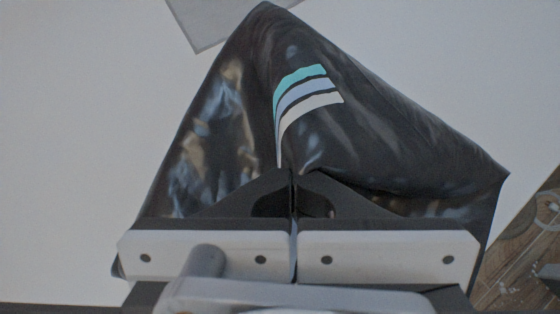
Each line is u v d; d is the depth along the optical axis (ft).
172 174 0.636
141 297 0.222
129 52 0.882
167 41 0.886
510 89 0.776
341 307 0.164
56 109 0.838
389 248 0.216
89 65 0.877
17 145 0.811
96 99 0.840
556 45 0.808
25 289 0.693
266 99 0.667
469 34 0.834
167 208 0.607
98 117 0.822
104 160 0.781
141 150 0.784
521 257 3.037
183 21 0.897
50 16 0.947
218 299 0.164
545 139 0.730
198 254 0.208
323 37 0.686
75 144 0.801
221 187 0.673
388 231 0.225
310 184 0.393
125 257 0.229
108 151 0.789
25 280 0.699
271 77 0.589
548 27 0.827
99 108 0.830
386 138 0.567
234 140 0.714
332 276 0.229
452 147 0.622
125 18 0.923
